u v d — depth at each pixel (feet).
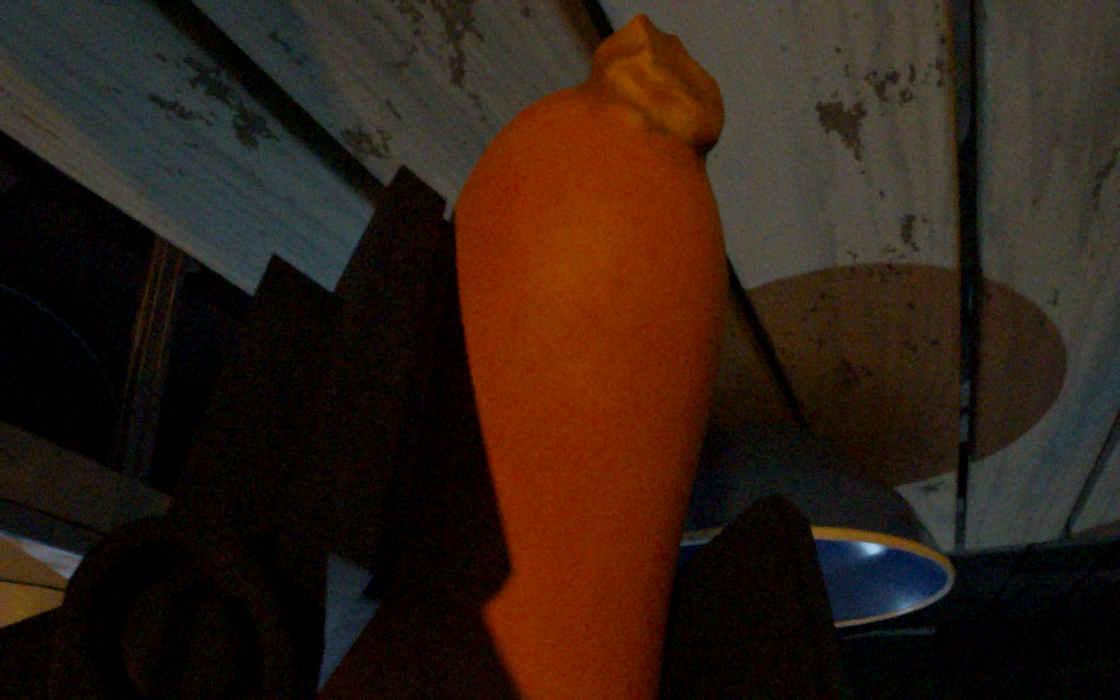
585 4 0.434
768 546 0.298
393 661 0.232
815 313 0.736
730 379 0.877
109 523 1.254
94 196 3.567
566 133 0.184
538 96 0.474
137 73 0.413
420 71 0.445
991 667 16.822
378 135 0.496
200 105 0.445
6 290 4.079
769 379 0.892
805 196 0.571
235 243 0.595
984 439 1.011
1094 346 0.747
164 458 6.195
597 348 0.193
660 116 0.187
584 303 0.188
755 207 0.587
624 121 0.186
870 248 0.630
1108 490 1.178
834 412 0.954
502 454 0.203
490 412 0.200
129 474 2.324
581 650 0.233
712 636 0.307
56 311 4.381
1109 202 0.532
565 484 0.207
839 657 0.276
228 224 0.570
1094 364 0.784
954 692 17.049
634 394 0.201
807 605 0.281
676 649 0.322
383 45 0.421
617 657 0.244
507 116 0.490
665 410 0.210
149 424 2.416
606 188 0.183
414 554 0.222
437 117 0.486
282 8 0.385
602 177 0.183
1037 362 0.795
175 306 2.525
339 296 0.193
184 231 0.570
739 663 0.290
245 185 0.528
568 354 0.192
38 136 0.453
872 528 0.823
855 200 0.571
